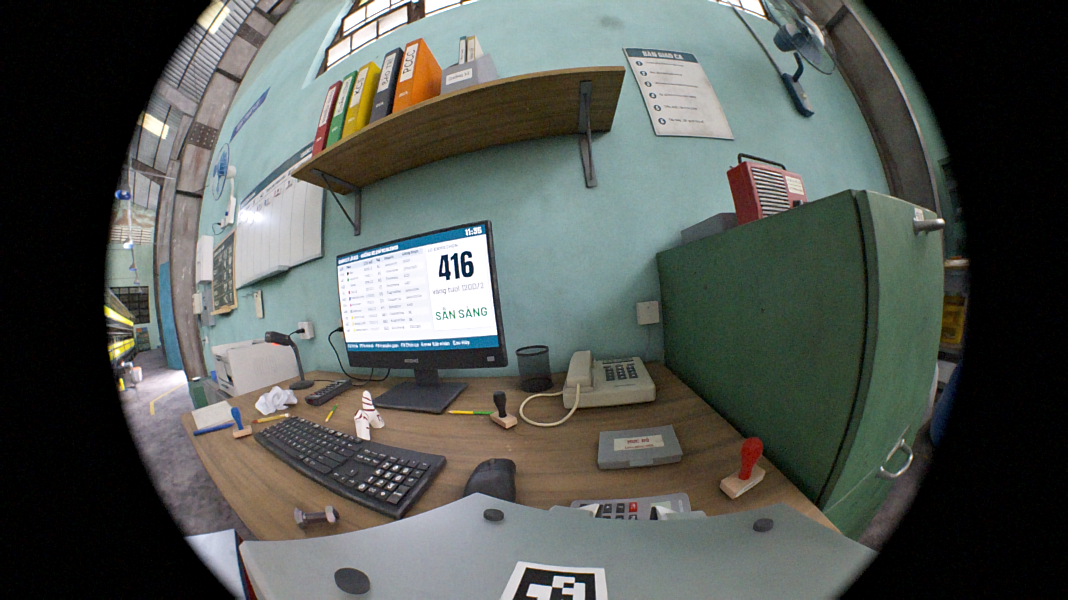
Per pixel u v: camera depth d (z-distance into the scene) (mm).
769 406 229
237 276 922
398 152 634
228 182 1002
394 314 591
